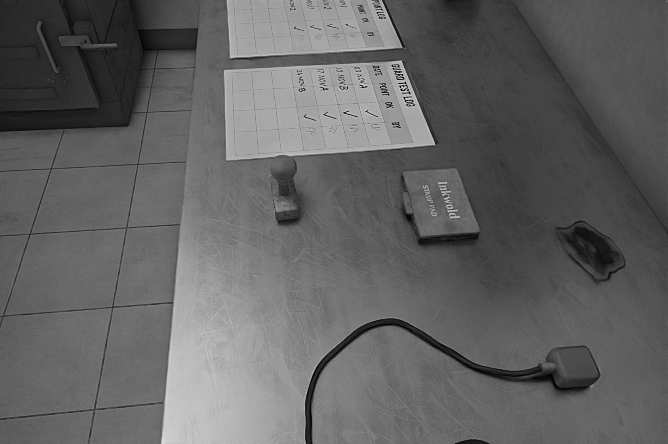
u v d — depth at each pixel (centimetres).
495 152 73.9
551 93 83.4
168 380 50.9
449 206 65.0
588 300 58.6
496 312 57.2
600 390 51.9
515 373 51.6
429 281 59.5
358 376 51.9
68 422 131.5
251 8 96.6
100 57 180.5
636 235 65.0
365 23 94.7
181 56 235.9
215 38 90.0
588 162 73.3
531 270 61.0
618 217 66.8
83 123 200.5
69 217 173.8
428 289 58.8
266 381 51.2
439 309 57.1
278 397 50.2
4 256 162.9
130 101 209.1
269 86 81.6
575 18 82.4
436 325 55.9
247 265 59.9
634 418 50.2
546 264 61.6
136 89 219.3
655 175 67.3
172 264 163.3
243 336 54.2
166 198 180.8
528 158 73.4
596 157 74.0
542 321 56.7
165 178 186.9
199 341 53.7
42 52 172.5
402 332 55.2
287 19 94.6
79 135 199.8
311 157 71.9
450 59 88.6
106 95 192.2
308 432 47.7
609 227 65.7
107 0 187.6
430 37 92.8
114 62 191.0
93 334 147.1
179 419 48.6
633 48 69.8
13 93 182.1
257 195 66.9
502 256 62.1
